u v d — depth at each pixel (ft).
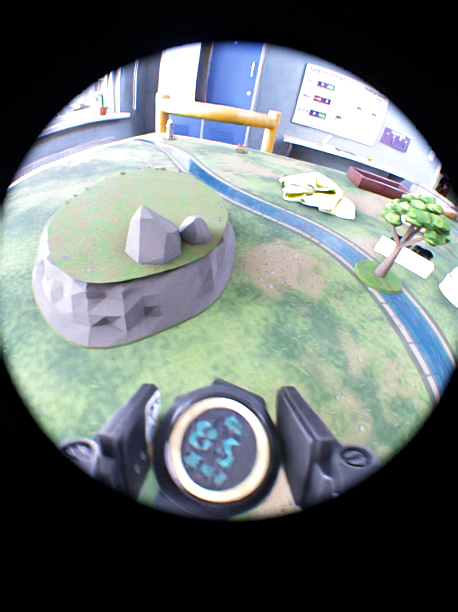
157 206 0.776
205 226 0.630
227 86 4.743
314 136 6.378
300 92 5.565
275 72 5.346
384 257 1.108
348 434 0.429
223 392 0.280
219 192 1.384
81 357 0.463
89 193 0.782
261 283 0.768
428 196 0.666
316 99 5.614
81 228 0.599
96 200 0.745
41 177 1.212
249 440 0.244
